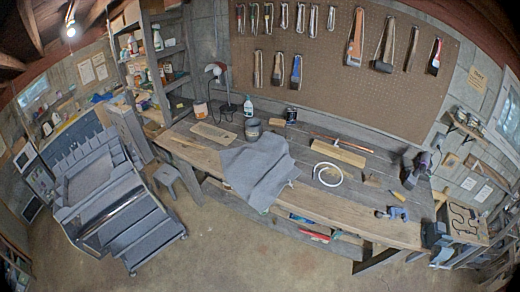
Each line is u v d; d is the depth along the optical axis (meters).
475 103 0.464
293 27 0.879
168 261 1.254
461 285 0.527
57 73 1.268
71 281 0.724
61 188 0.605
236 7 0.891
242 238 1.482
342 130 1.143
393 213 0.644
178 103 1.677
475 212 0.646
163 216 1.247
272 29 0.944
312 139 1.112
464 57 0.394
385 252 0.831
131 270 1.005
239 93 1.428
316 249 1.374
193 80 1.465
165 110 1.297
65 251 0.964
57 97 1.416
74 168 0.745
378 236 0.606
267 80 1.200
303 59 0.983
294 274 1.215
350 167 0.922
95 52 1.776
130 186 1.027
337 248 1.205
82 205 0.605
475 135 0.465
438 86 0.602
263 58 1.105
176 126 1.246
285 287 1.132
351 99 0.982
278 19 0.884
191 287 1.101
